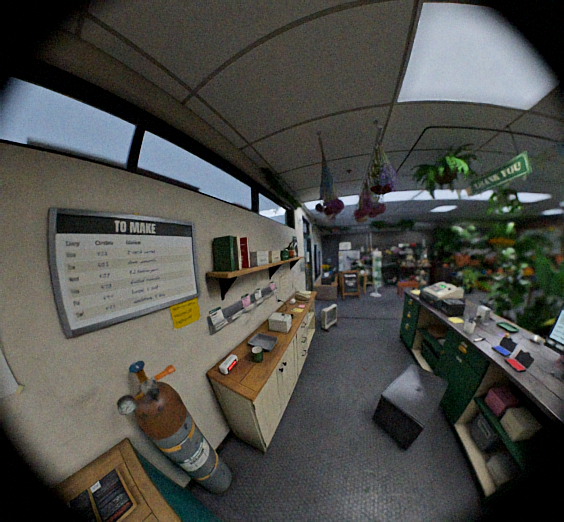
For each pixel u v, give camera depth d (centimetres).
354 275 405.2
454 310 87.9
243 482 39.2
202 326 74.2
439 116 50.6
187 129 61.4
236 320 103.2
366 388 114.1
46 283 15.1
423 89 37.4
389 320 246.2
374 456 48.0
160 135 55.4
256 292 131.1
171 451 24.6
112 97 23.4
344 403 102.3
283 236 201.5
